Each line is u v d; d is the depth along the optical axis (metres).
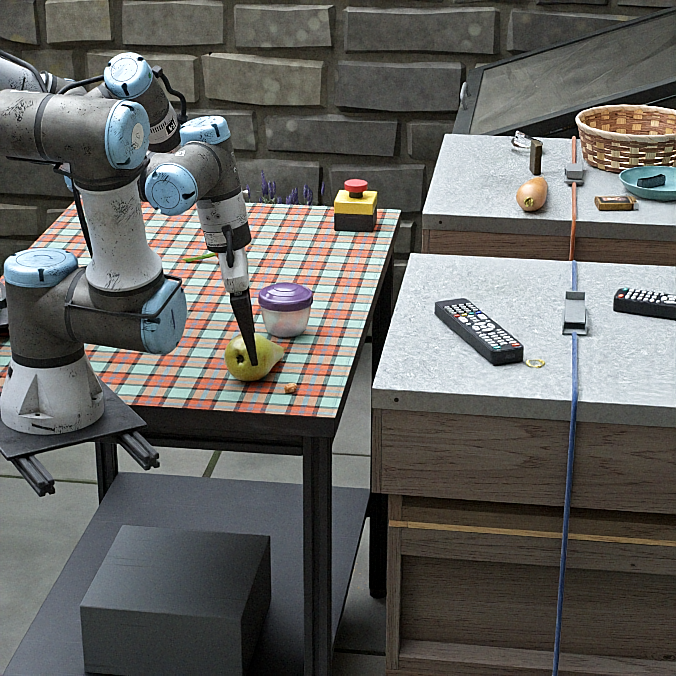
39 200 4.230
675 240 2.494
